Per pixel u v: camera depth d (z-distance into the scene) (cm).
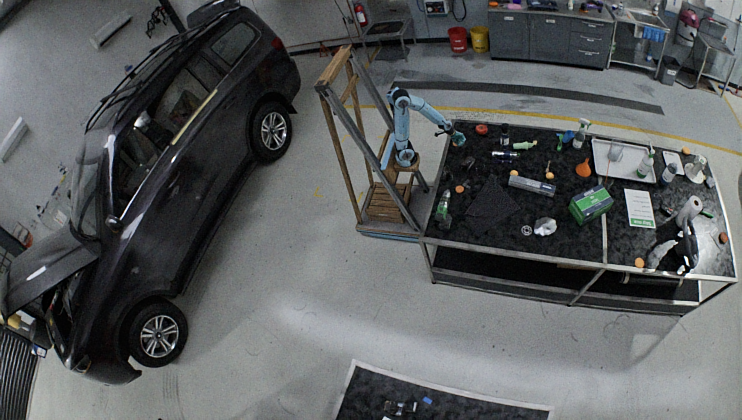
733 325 134.7
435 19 454.1
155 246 243.0
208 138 288.7
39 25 268.7
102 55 436.0
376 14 478.7
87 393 259.9
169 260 259.3
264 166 411.9
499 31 373.9
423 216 280.4
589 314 203.5
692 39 246.3
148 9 503.5
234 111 314.9
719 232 125.8
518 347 208.6
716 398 109.7
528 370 195.8
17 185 304.2
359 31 519.7
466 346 221.2
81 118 427.3
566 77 365.2
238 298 299.8
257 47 333.6
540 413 117.8
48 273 163.4
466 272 224.8
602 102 323.1
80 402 251.5
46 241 214.4
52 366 301.5
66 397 258.8
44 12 267.3
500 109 358.5
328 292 279.8
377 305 260.9
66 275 167.5
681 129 264.5
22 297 130.1
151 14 509.6
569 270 201.0
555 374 187.0
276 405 225.6
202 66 302.5
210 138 291.1
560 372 186.5
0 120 245.1
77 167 266.0
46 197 372.5
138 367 273.7
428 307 248.3
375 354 236.0
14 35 220.5
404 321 246.6
